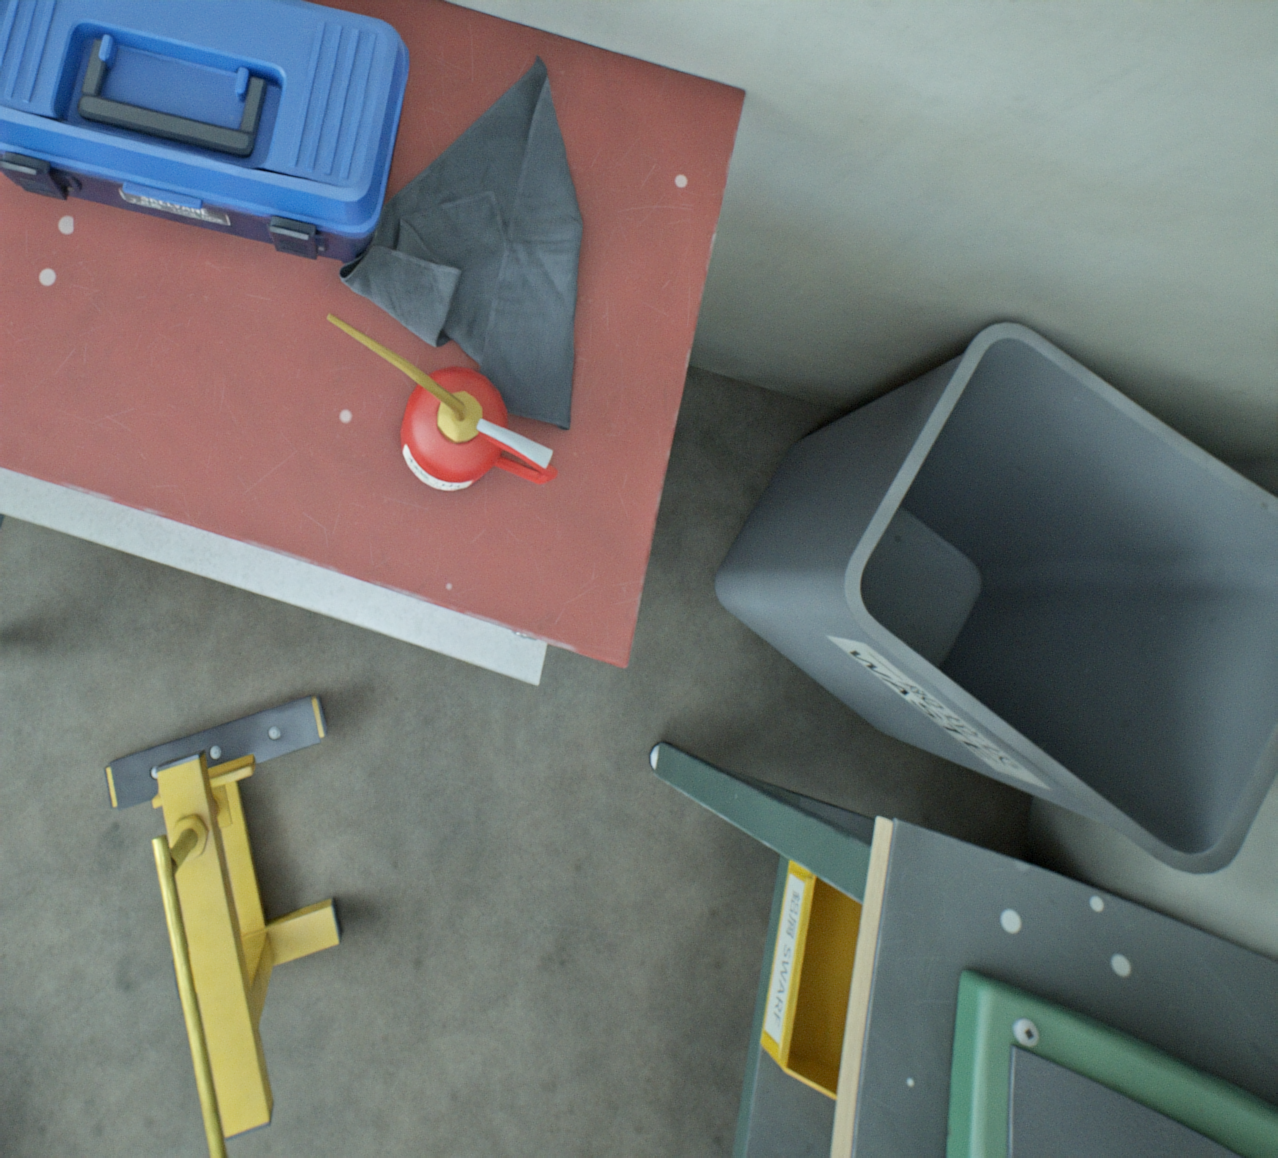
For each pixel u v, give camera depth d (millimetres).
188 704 1632
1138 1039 834
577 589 851
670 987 1579
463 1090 1547
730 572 1610
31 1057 1541
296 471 862
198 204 790
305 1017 1559
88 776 1610
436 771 1624
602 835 1614
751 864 1613
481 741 1633
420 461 789
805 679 1663
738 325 1503
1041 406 1263
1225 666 1206
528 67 932
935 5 764
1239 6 692
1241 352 1132
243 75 767
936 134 915
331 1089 1543
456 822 1612
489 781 1623
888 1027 837
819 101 920
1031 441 1333
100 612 1653
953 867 859
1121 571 1413
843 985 1420
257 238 883
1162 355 1190
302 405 872
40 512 899
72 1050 1544
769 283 1327
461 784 1622
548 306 889
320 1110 1538
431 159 914
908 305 1266
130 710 1629
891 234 1110
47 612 1652
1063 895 858
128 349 877
